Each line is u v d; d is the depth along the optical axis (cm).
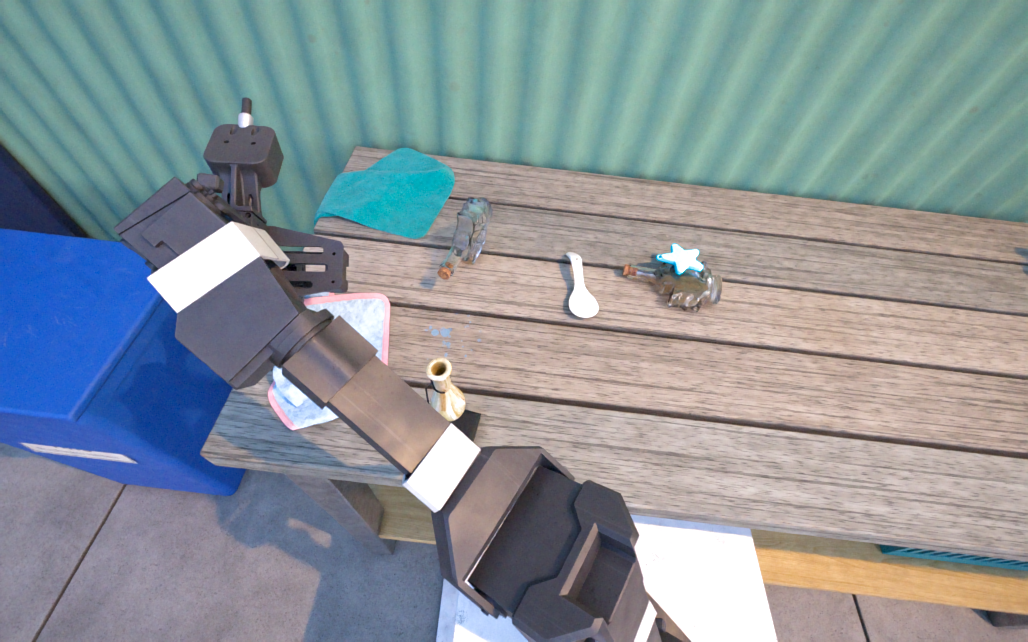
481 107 80.2
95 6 72.8
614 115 78.4
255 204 35.4
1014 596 97.6
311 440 51.9
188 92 83.8
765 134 79.8
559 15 67.4
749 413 57.7
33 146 96.4
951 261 77.7
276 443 51.5
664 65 71.9
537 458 30.8
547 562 26.9
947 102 71.9
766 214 82.0
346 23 70.7
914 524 50.8
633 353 62.0
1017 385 63.1
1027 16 61.8
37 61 80.5
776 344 64.7
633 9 66.0
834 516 50.7
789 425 57.5
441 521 27.4
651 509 50.3
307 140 88.8
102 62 80.9
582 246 73.9
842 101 73.6
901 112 73.1
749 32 66.1
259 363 25.9
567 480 30.6
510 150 87.3
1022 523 51.6
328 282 37.6
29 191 102.8
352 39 72.3
